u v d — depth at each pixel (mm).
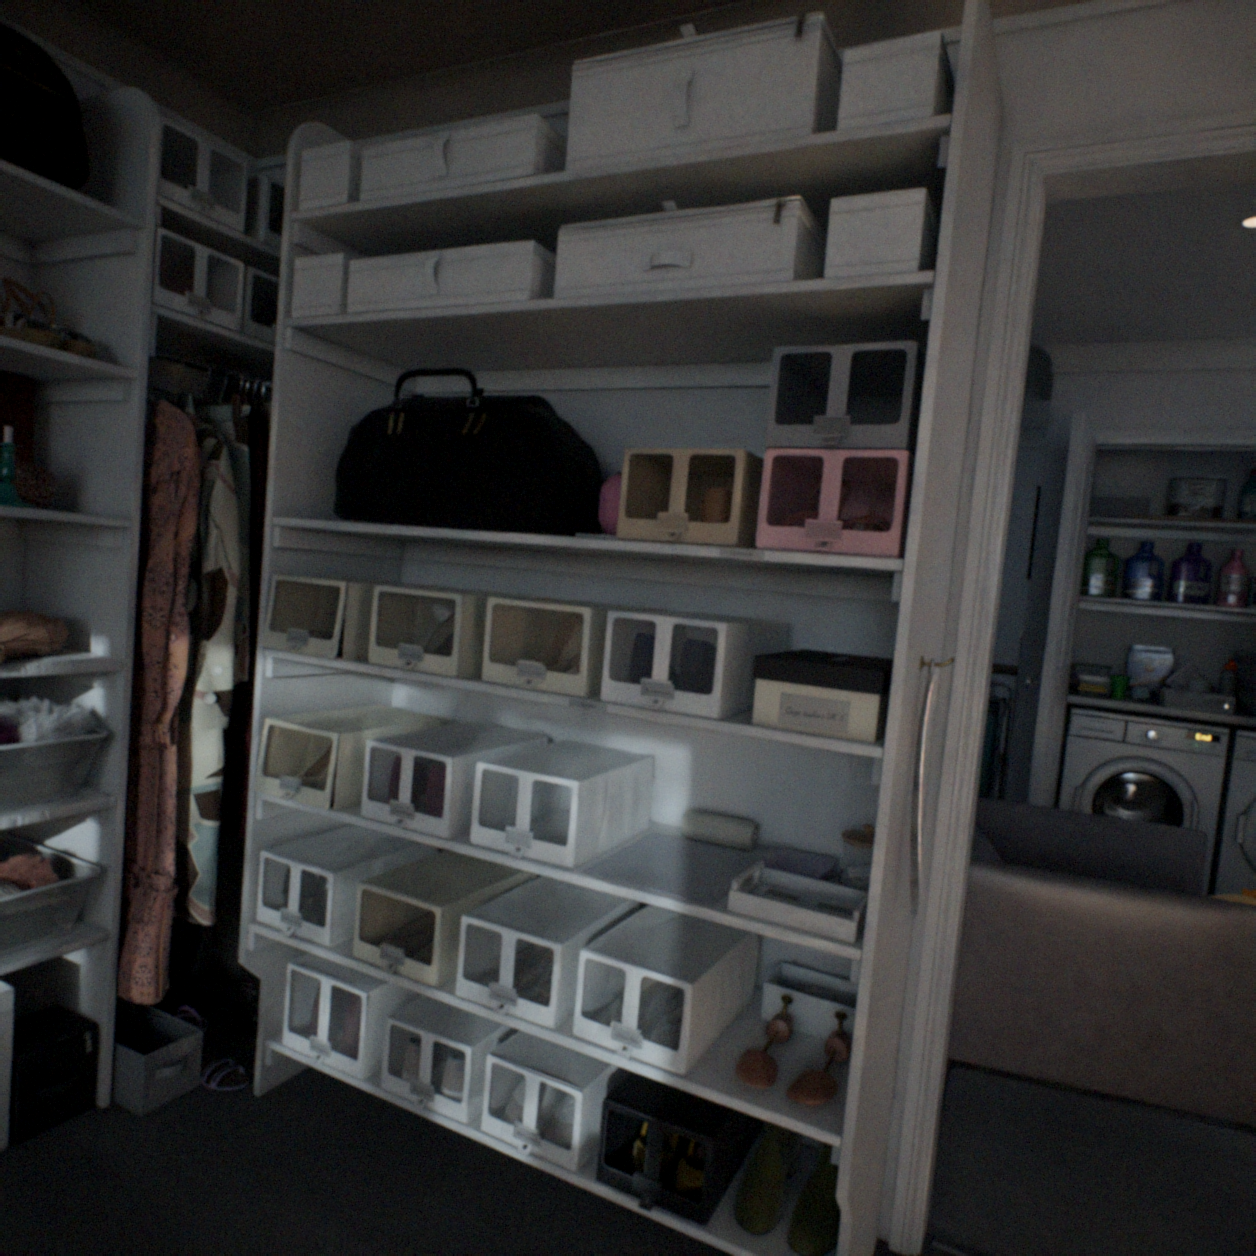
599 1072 1718
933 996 1673
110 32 2012
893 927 1473
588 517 1739
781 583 1789
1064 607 3343
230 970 2555
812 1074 1474
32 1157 1763
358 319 1760
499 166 1605
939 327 1264
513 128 1589
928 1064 1683
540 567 2048
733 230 1412
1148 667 4201
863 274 1322
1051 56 1568
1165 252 2720
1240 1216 1904
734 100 1414
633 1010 1522
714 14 1766
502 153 1601
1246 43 1440
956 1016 1869
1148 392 3659
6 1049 1762
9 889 1769
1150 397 3656
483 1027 1849
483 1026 1854
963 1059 1872
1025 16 1574
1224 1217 1896
